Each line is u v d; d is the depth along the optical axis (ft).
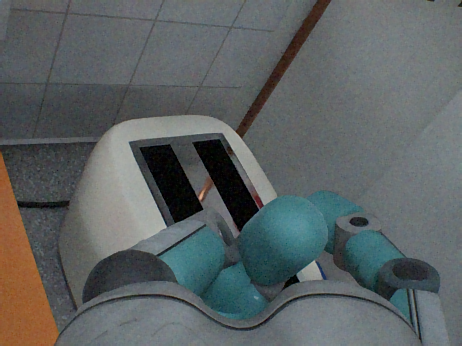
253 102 2.722
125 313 0.391
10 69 2.010
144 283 0.422
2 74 2.014
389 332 0.388
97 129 2.464
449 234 3.688
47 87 2.152
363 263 0.742
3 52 1.938
